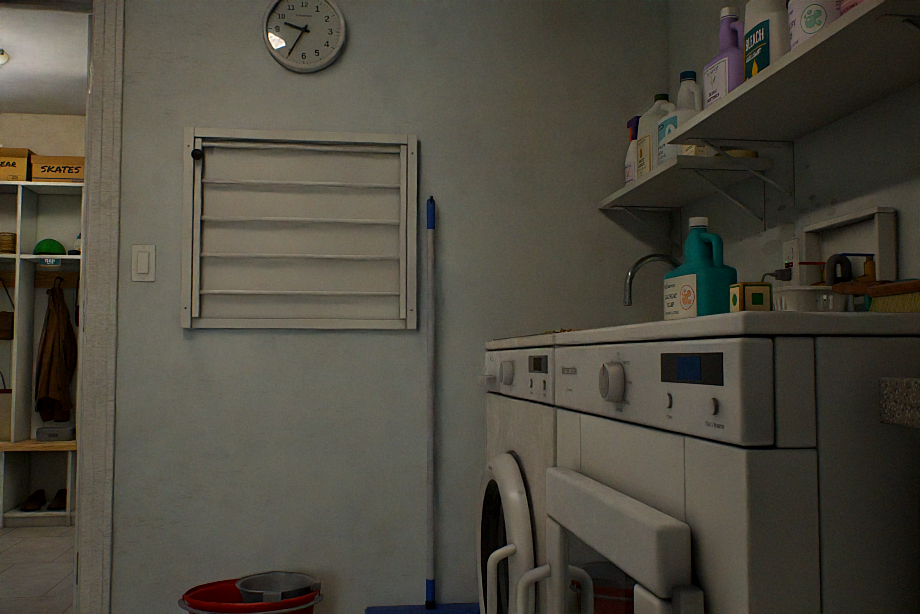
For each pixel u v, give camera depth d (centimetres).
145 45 272.0
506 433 188.5
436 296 279.9
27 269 508.9
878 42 146.7
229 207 271.9
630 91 292.9
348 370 274.8
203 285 269.4
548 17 290.4
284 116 276.6
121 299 266.7
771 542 77.8
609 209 289.5
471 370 280.1
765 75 165.9
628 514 95.9
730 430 80.2
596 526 107.4
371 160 278.8
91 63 269.4
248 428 269.6
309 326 271.9
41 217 524.5
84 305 277.0
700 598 84.9
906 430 80.1
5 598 335.9
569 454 137.2
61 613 316.2
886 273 171.3
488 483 187.1
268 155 274.4
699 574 87.7
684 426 90.8
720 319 82.9
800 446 78.8
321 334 274.3
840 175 193.3
